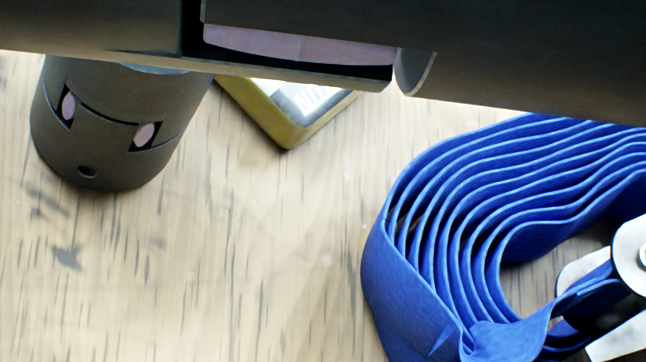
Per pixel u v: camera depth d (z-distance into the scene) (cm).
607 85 7.4
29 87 32.4
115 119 28.3
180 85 27.1
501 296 31.6
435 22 7.0
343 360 32.2
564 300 28.6
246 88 33.2
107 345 30.1
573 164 34.8
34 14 7.1
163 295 31.2
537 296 35.1
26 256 30.3
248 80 33.0
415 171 33.4
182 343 30.8
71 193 31.5
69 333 29.9
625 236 29.1
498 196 33.0
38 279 30.2
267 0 6.9
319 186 34.2
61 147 30.2
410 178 33.6
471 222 33.5
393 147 35.6
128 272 31.1
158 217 32.1
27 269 30.2
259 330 31.7
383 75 7.8
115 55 7.7
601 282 28.5
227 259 32.3
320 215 33.8
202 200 32.8
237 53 7.7
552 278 35.6
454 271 31.6
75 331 30.0
